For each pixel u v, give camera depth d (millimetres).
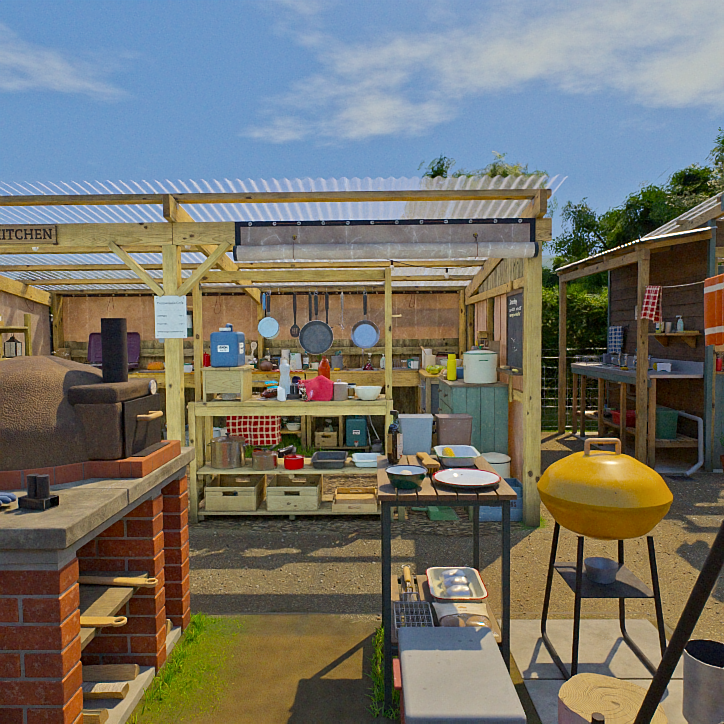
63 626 1519
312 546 3494
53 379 1990
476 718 1402
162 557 2229
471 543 3521
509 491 1918
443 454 2386
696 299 5374
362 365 6643
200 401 3950
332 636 2448
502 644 1931
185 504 2506
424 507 4262
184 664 2248
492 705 1438
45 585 1503
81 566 2156
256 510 3971
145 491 1993
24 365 2030
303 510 3951
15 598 1509
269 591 2884
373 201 3805
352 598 2799
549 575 2383
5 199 3774
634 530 2022
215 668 2220
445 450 2391
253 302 6805
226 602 2769
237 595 2843
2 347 5844
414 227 3725
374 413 3891
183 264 5516
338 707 1981
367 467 4012
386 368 4027
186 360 6818
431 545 3493
